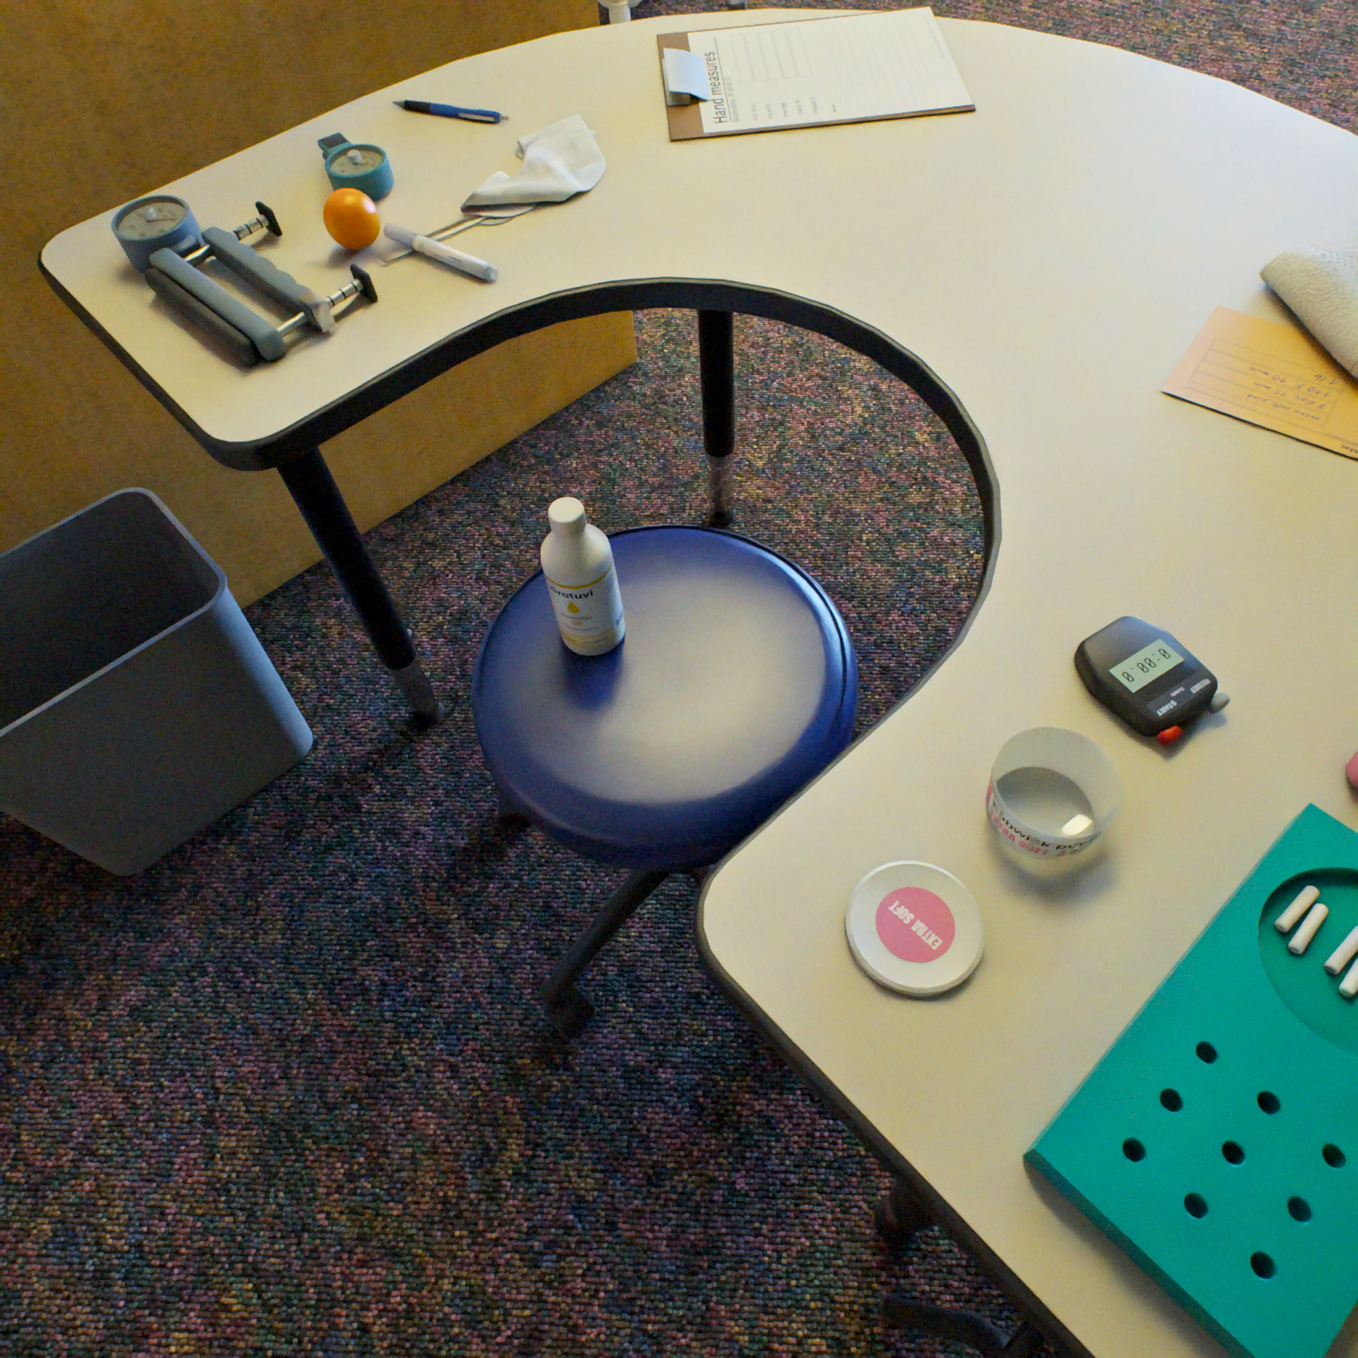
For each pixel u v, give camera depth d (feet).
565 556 2.765
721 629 3.146
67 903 4.602
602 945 3.997
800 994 1.791
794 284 2.929
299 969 4.370
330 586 5.576
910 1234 3.469
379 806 4.793
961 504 5.668
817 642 3.109
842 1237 3.701
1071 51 3.573
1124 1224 1.502
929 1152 1.640
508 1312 3.627
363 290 2.971
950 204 3.106
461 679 5.179
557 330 5.862
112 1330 3.669
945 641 5.152
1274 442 2.476
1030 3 8.861
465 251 3.105
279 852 4.687
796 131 3.386
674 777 2.869
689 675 3.056
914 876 1.881
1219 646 2.154
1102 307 2.796
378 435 5.429
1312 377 2.594
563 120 3.421
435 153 3.428
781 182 3.224
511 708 3.033
